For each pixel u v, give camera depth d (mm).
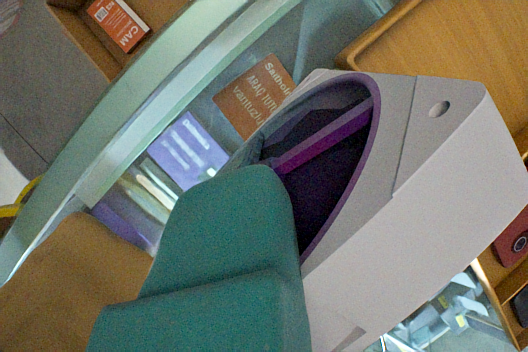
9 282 99
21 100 997
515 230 185
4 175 1090
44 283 109
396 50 147
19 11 880
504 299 202
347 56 130
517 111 163
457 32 145
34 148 1066
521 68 154
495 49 149
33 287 103
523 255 195
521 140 162
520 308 219
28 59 948
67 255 131
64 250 132
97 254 148
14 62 943
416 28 143
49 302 105
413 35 145
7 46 918
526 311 223
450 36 146
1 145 1046
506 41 147
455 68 152
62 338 99
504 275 213
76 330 107
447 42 147
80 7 660
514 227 184
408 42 146
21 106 1004
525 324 231
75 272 127
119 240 169
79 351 100
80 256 137
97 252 149
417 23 143
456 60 150
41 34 923
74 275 126
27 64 954
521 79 156
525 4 139
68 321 107
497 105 161
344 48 146
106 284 138
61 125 1048
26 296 98
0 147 1048
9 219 454
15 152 1063
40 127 1041
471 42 147
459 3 139
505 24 144
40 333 93
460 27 144
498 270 210
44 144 1066
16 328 85
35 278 107
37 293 103
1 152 1056
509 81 156
